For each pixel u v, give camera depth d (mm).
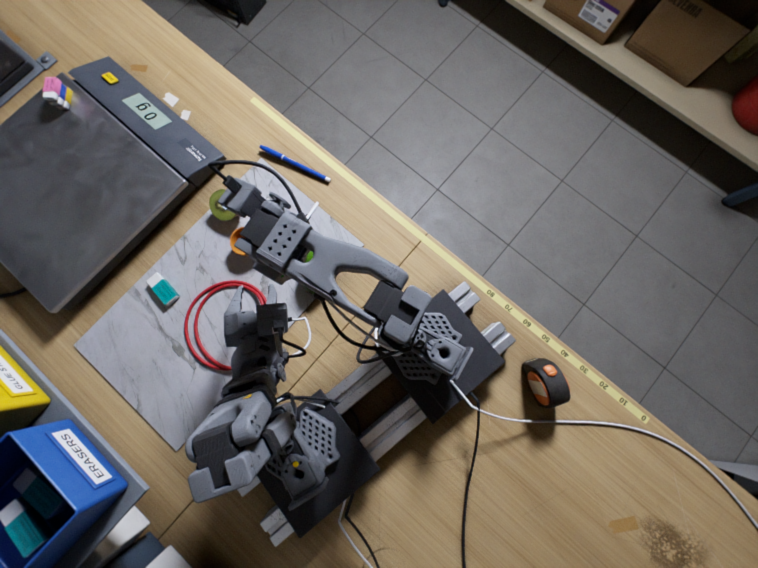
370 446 541
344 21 1780
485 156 1639
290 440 463
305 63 1738
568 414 579
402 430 539
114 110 636
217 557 546
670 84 1444
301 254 357
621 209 1586
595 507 554
